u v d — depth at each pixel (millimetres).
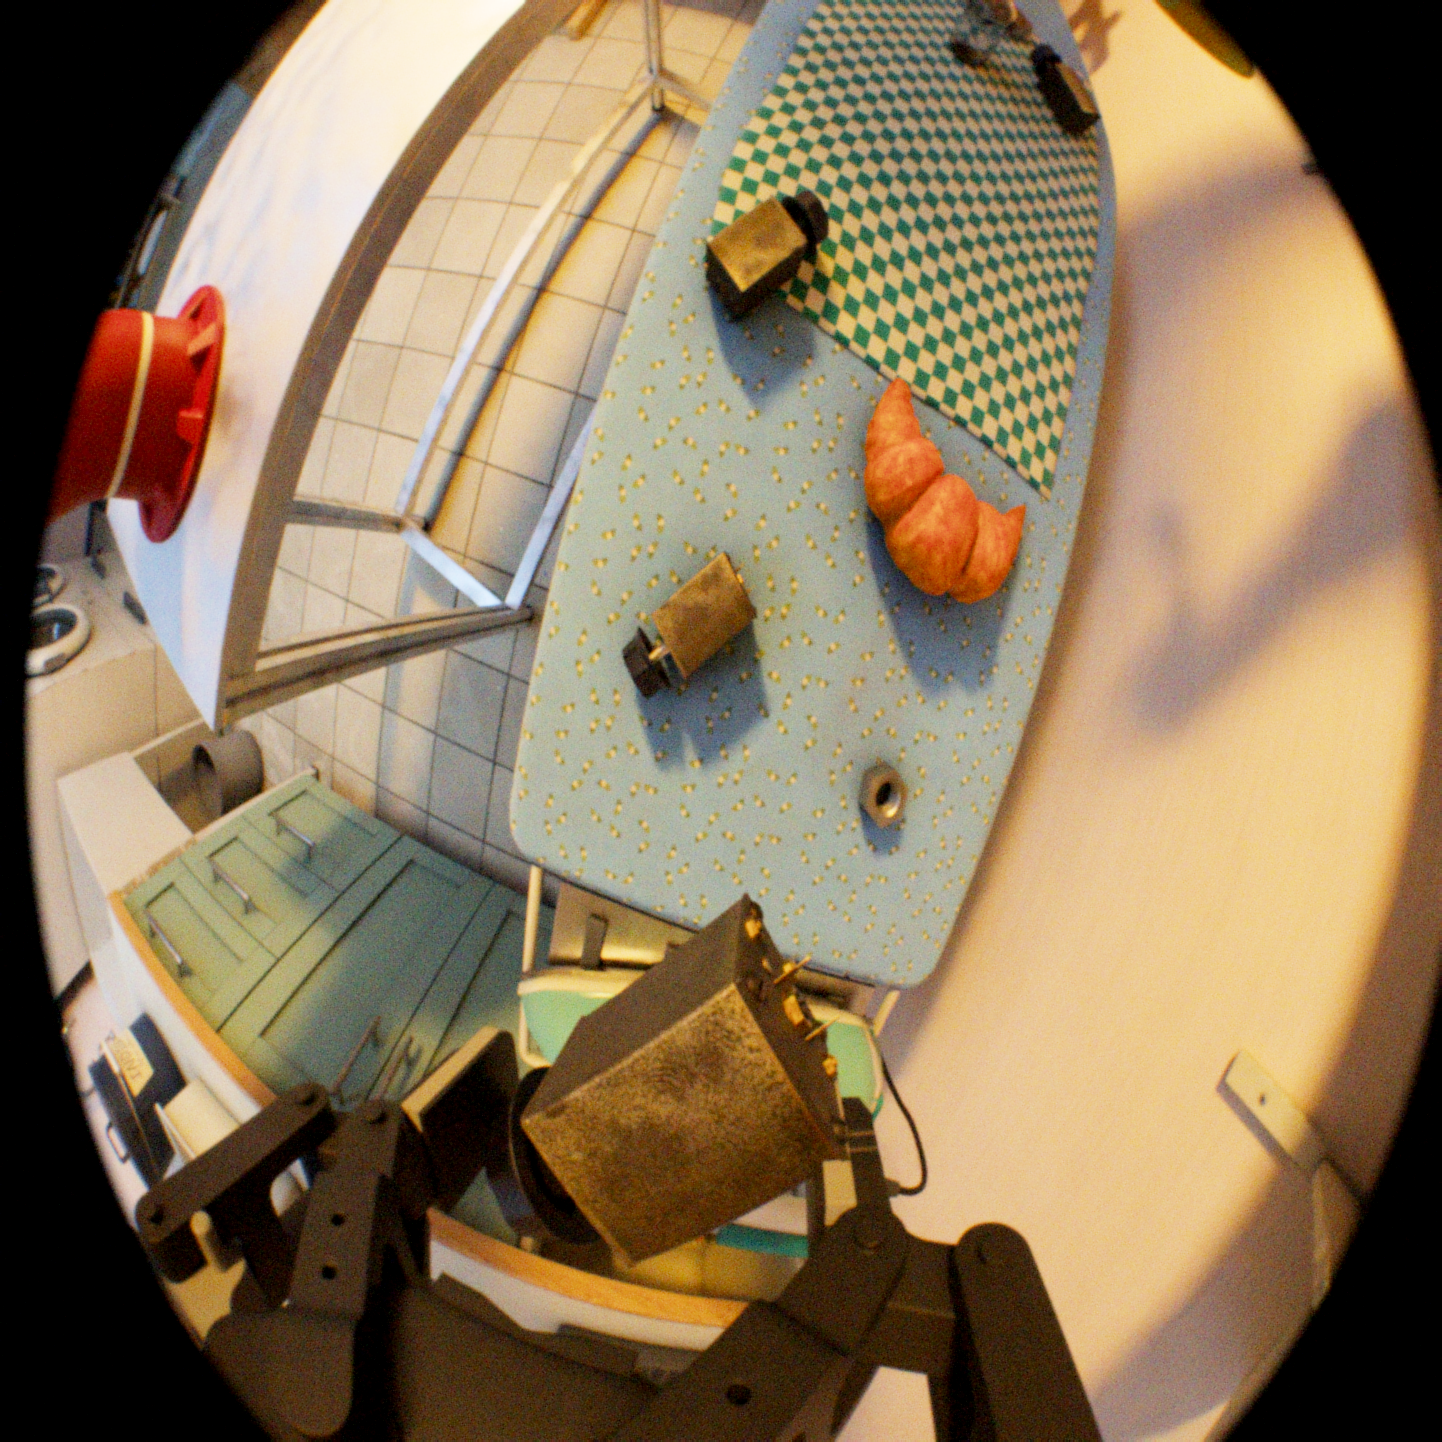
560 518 990
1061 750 487
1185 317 316
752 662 304
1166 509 365
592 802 311
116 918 265
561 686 295
